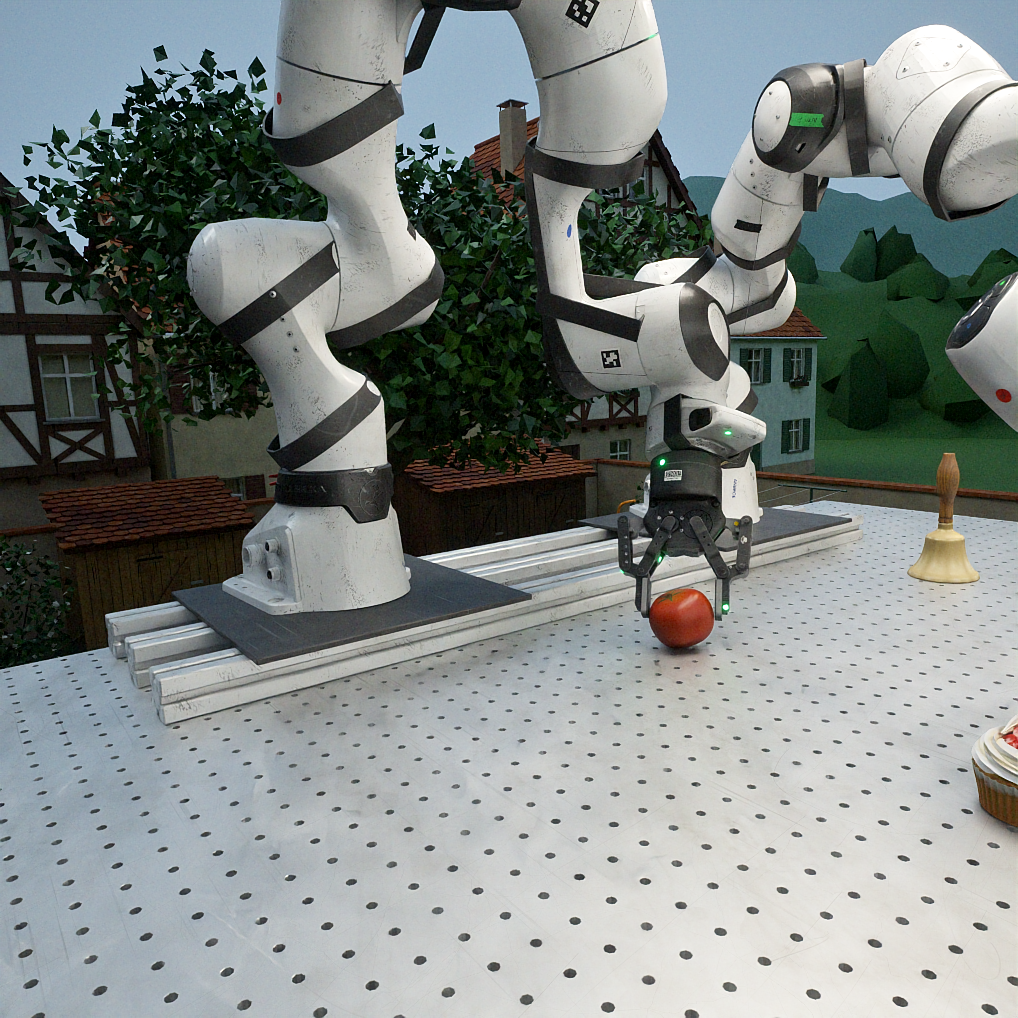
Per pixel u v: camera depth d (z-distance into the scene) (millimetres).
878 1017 333
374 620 760
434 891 425
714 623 861
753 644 791
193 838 484
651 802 506
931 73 706
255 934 397
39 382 14429
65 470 14833
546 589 875
